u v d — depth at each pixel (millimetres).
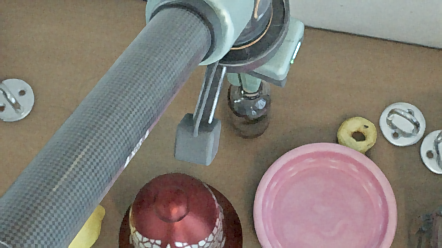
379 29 857
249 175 827
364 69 857
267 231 794
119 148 369
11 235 316
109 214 817
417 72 856
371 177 803
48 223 327
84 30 873
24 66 862
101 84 391
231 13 449
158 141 838
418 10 806
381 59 860
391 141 832
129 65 400
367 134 827
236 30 456
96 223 778
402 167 828
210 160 560
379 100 848
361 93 850
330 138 837
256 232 782
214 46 449
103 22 875
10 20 877
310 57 862
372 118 842
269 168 798
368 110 845
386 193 790
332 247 797
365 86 852
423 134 834
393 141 832
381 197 799
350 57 861
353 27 863
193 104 849
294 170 815
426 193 820
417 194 820
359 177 813
